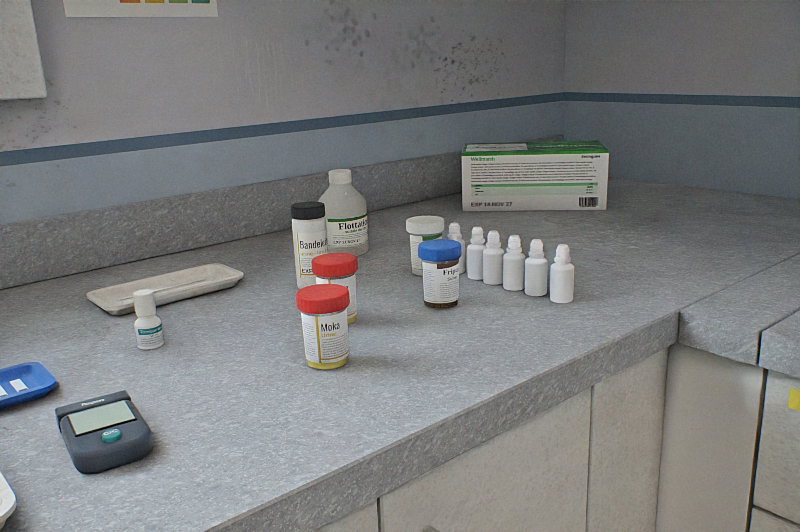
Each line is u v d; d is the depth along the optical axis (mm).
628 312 759
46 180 947
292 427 553
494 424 596
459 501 618
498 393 594
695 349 778
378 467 518
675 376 804
